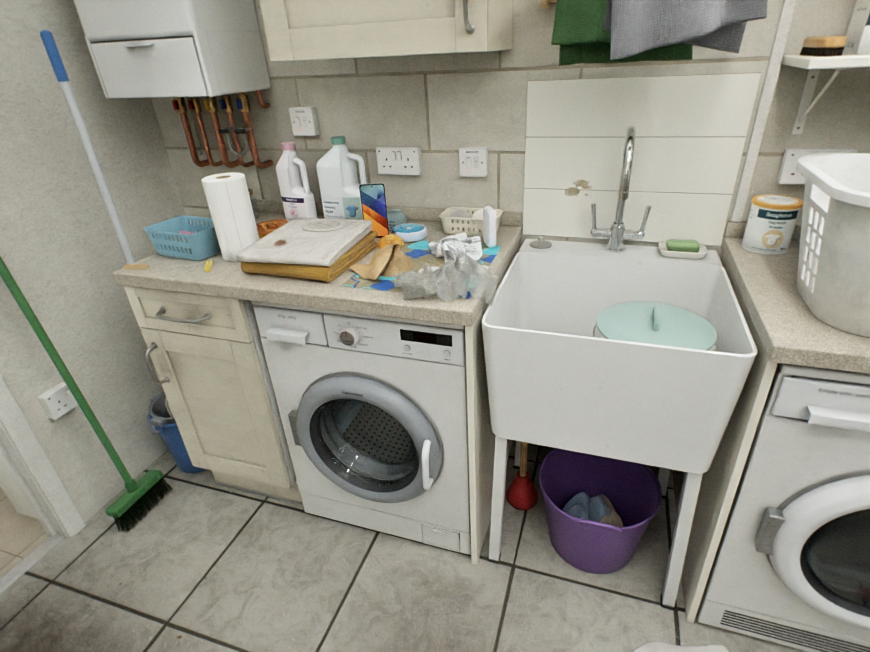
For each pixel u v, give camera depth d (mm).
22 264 1499
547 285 1548
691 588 1367
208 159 1788
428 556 1598
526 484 1720
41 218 1534
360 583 1528
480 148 1516
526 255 1528
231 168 1871
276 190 1855
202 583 1554
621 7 972
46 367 1597
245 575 1570
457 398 1287
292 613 1456
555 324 1594
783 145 1303
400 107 1567
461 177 1611
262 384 1473
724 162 1357
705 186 1398
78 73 1591
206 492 1880
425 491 1461
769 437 1043
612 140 1417
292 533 1699
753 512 1142
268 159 1804
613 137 1413
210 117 1798
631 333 1165
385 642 1373
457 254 1392
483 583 1509
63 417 1666
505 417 1254
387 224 1554
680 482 1676
